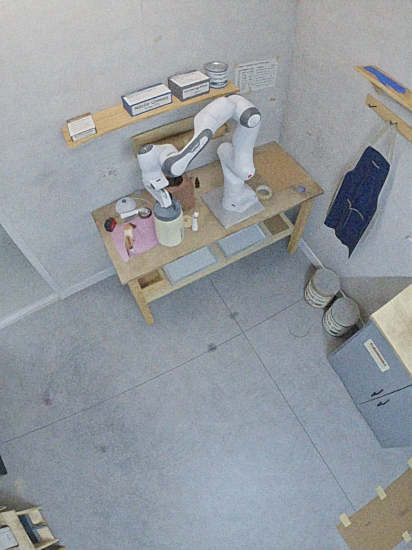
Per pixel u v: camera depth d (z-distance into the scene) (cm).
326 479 185.3
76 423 207.0
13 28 86.9
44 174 157.8
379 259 188.8
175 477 190.4
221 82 148.1
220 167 214.2
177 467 193.9
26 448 194.8
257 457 196.5
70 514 172.3
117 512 176.0
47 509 172.3
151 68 139.0
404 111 121.2
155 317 246.2
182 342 236.9
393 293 187.8
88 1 94.3
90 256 232.9
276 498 181.1
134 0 103.4
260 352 232.5
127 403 215.4
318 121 181.6
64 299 253.4
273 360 229.4
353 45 124.0
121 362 229.7
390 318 149.2
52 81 118.6
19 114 122.3
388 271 184.9
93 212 198.0
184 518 175.4
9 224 167.7
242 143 154.0
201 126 131.3
